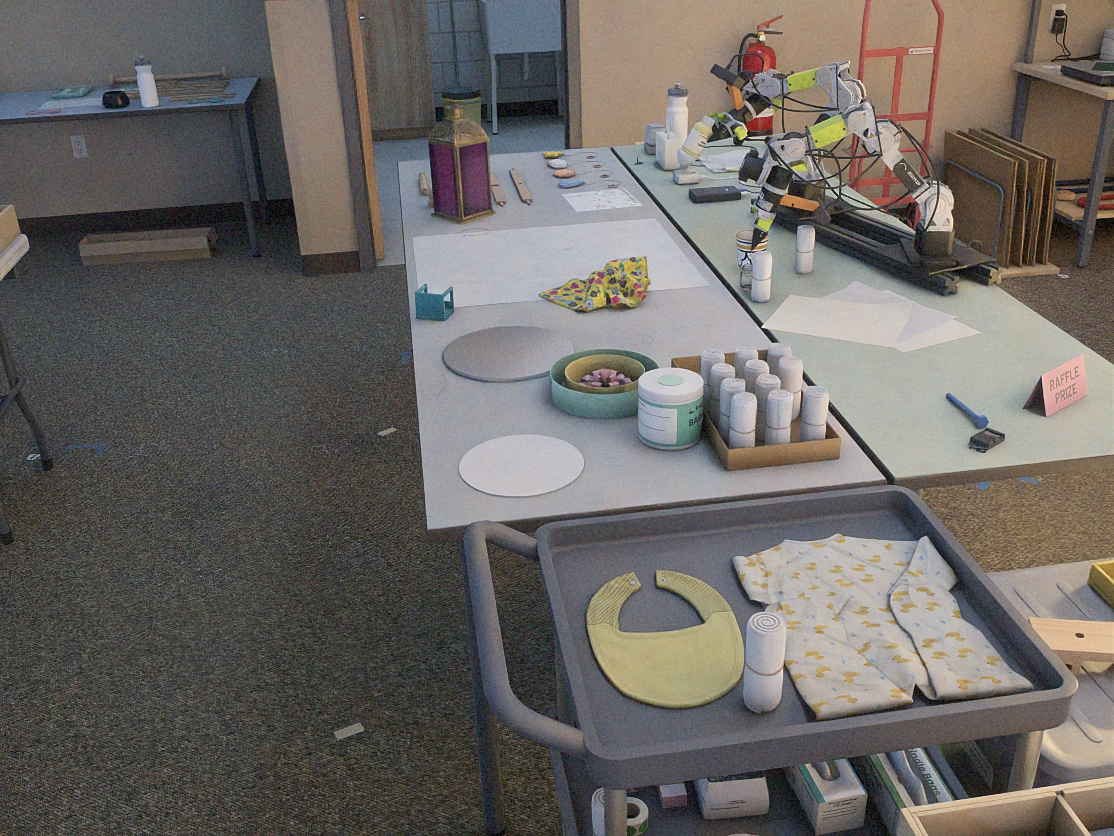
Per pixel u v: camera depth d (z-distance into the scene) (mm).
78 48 5332
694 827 1484
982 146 4733
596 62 4756
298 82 4610
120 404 3843
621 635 1328
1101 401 1988
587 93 4810
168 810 2162
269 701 2438
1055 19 4946
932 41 4934
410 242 2971
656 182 3434
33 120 4780
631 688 1243
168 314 4617
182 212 5759
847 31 4857
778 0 4752
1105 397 2002
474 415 2025
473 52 7746
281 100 4630
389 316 4507
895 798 1429
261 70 5504
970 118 5126
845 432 1916
